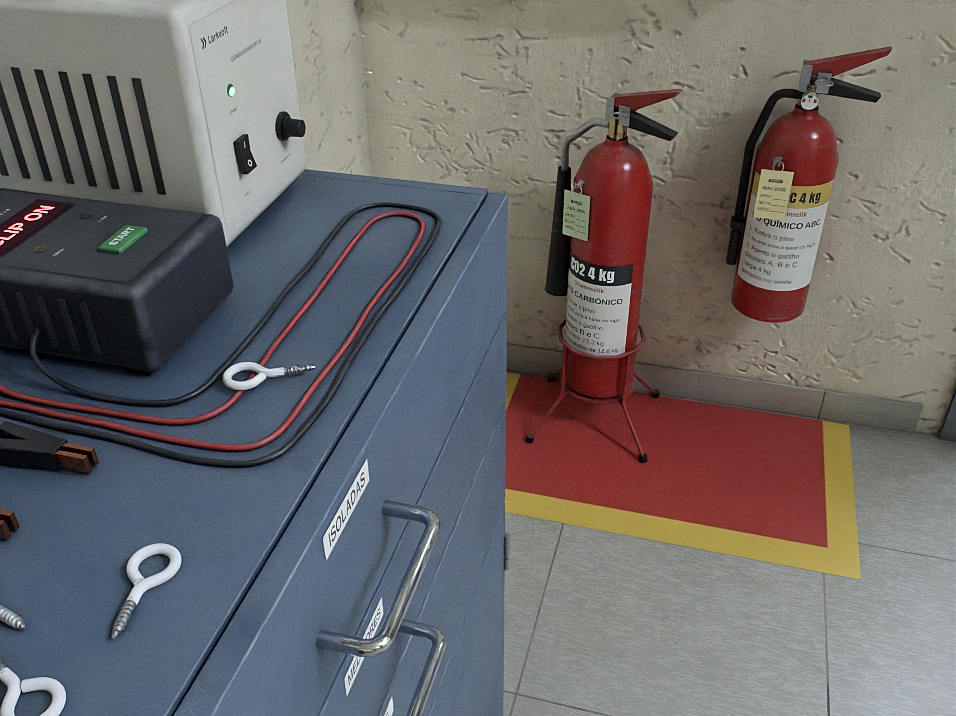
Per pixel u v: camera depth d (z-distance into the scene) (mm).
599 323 1706
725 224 1740
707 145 1664
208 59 594
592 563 1603
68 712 365
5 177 663
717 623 1496
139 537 441
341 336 578
